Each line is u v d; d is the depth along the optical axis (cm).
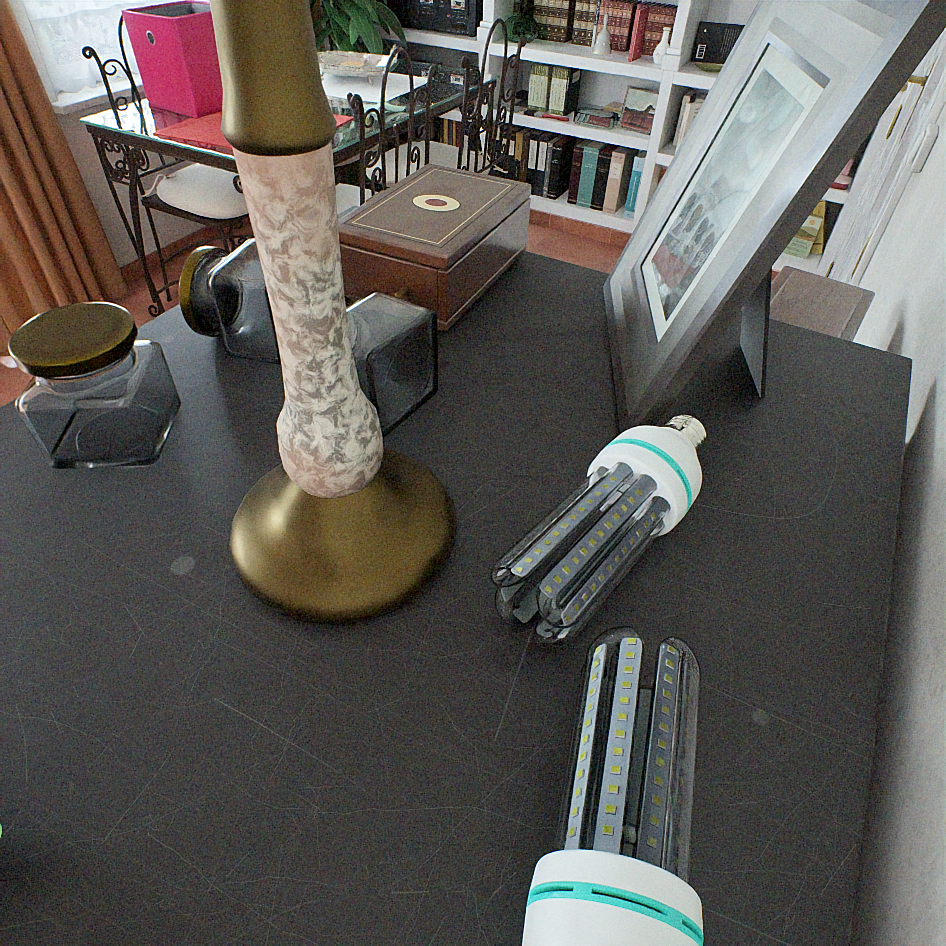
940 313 58.5
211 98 208.4
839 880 25.3
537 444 43.6
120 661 31.4
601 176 305.1
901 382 50.1
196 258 47.2
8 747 28.2
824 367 51.2
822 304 73.0
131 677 30.8
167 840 25.8
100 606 33.6
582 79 315.3
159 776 27.6
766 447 44.0
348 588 32.5
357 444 30.5
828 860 25.8
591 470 37.1
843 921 24.3
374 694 30.6
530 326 54.3
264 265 24.9
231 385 47.4
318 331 26.5
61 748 28.2
